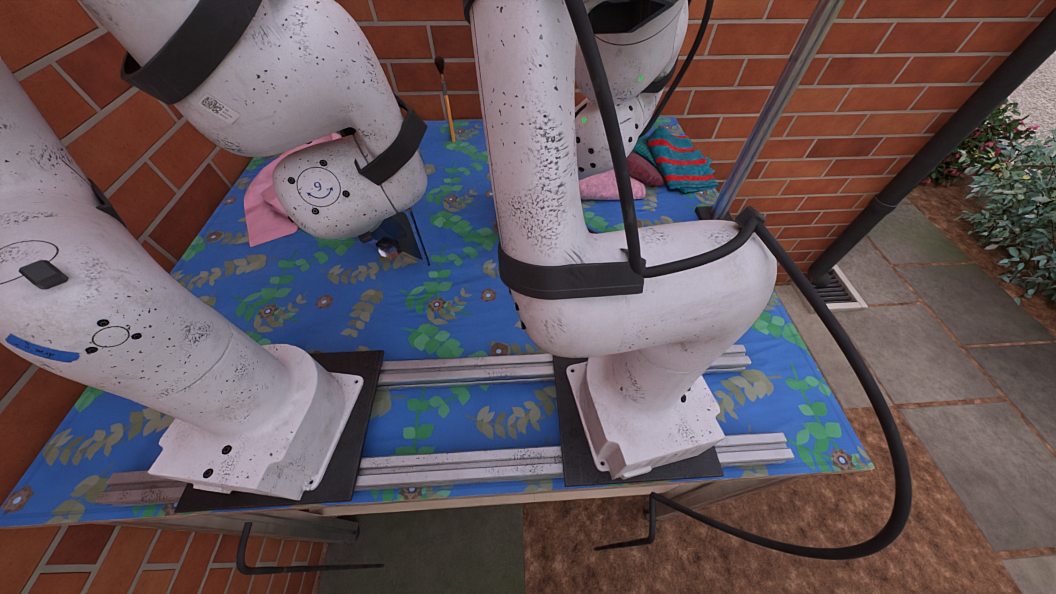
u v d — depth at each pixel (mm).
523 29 141
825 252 1495
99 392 477
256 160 797
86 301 202
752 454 414
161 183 637
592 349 212
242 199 717
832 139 1116
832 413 475
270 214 685
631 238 174
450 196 732
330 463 396
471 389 487
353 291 584
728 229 220
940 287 1726
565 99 158
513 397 481
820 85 979
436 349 523
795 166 1187
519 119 155
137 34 178
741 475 428
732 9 825
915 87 1001
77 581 494
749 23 850
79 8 527
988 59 954
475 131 883
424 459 406
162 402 266
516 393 485
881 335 1559
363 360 471
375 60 251
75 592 491
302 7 212
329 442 398
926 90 1011
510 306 570
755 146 563
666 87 955
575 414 433
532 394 484
